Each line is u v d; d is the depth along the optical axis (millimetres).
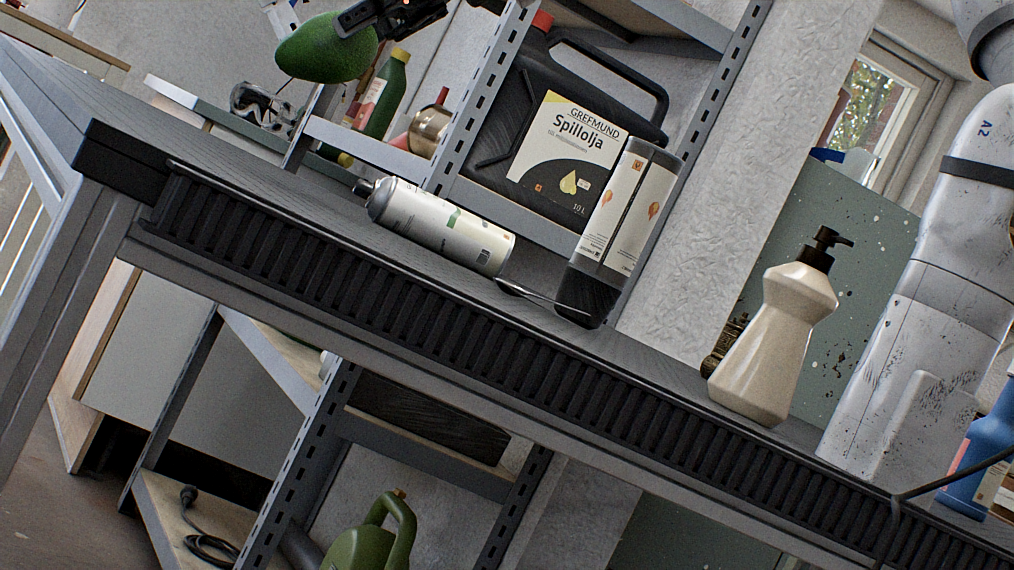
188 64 4451
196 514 3265
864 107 9453
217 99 4494
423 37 4370
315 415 2547
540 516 2647
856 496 1181
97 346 3491
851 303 2844
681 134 2778
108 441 3579
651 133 2673
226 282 1039
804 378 2840
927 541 1210
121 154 992
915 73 5327
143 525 3398
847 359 2862
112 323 3493
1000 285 1241
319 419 2551
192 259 1037
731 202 2658
